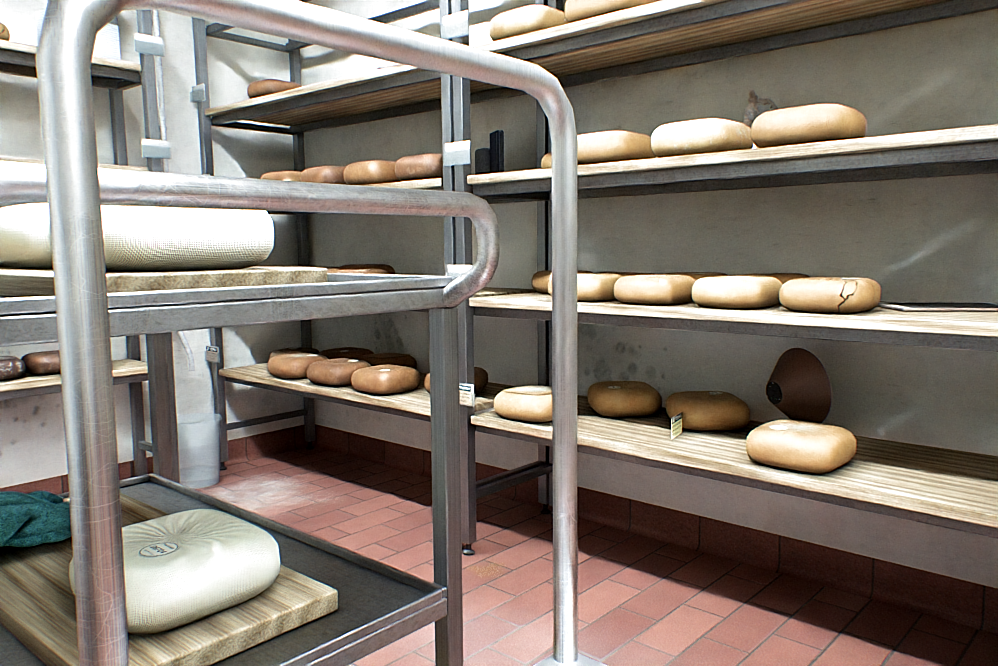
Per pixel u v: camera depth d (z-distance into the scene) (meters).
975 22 1.792
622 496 2.533
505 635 1.851
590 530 2.519
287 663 0.750
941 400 1.902
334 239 3.407
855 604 2.001
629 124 2.394
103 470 0.427
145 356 3.056
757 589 2.086
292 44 3.305
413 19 2.966
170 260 0.730
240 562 0.822
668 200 2.330
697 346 2.310
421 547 2.392
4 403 2.713
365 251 3.276
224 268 0.787
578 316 2.025
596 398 2.220
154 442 1.374
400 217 3.114
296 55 3.380
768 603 2.006
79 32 0.405
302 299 0.735
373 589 0.932
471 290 0.850
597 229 2.504
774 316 1.652
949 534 1.918
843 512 2.077
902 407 1.960
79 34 0.405
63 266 0.411
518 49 2.078
